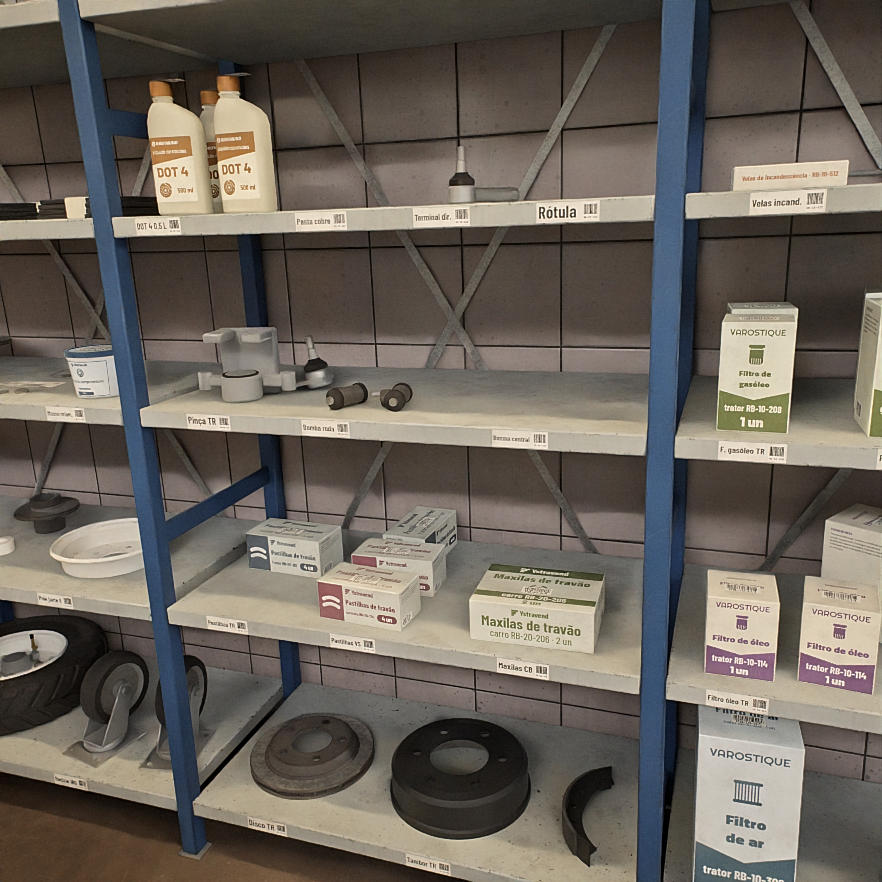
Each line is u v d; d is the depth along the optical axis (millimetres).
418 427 1258
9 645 2115
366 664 1980
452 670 1903
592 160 1507
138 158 1820
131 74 1735
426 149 1603
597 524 1690
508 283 1619
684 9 993
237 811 1608
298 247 1749
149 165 1815
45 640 2126
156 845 1712
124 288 1382
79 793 1879
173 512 2035
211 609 1517
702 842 1330
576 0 1253
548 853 1474
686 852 1467
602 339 1587
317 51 1553
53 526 1931
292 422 1331
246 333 1423
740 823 1302
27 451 2160
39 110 1871
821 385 1407
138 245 1880
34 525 1933
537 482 1709
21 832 1770
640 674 1257
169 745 1617
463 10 1284
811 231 1421
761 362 1110
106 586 1633
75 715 1947
